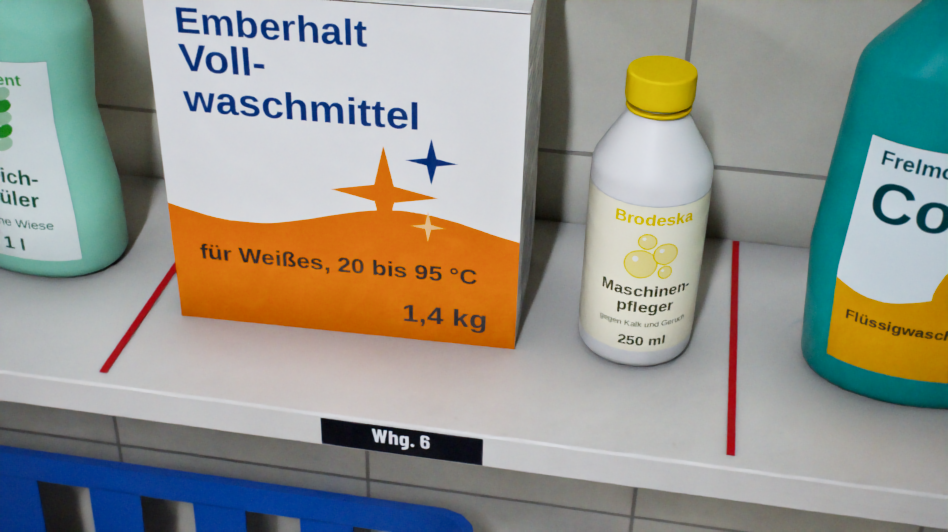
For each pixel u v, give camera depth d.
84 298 0.762
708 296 0.772
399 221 0.691
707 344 0.732
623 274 0.679
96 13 0.825
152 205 0.852
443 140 0.661
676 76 0.638
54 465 0.942
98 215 0.762
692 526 0.964
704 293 0.775
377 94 0.652
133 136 0.870
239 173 0.690
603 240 0.677
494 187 0.671
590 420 0.675
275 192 0.693
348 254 0.708
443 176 0.672
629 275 0.678
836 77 0.757
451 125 0.656
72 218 0.753
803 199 0.803
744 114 0.780
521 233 0.694
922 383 0.673
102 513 0.958
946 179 0.610
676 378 0.706
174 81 0.666
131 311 0.751
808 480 0.641
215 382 0.697
